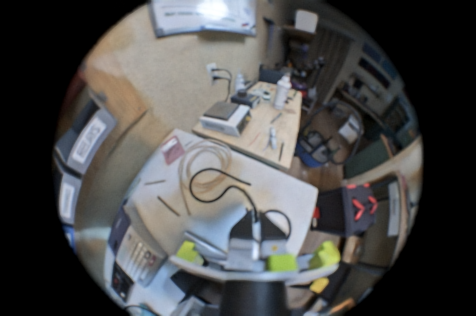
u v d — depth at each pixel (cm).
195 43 19.1
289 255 5.1
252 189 22.3
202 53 24.6
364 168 65.5
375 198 54.4
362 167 69.3
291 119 42.6
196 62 25.7
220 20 15.2
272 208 19.9
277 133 38.1
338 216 47.4
